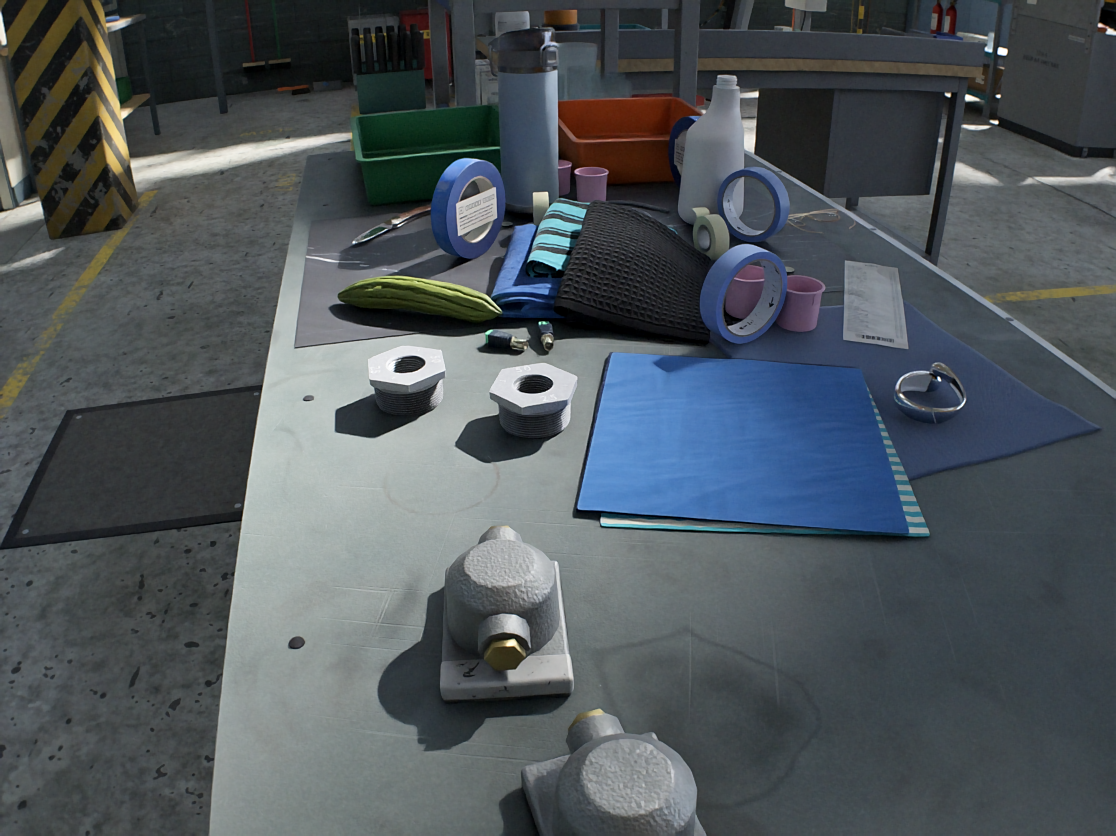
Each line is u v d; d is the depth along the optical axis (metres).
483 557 0.465
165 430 2.257
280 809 0.389
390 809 0.392
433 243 1.070
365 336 0.840
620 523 0.582
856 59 2.413
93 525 1.892
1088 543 0.547
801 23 4.463
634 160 1.271
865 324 0.854
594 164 1.265
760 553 0.554
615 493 0.604
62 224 3.776
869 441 0.655
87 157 3.647
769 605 0.511
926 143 2.715
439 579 0.537
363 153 1.477
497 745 0.426
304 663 0.474
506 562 0.461
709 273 0.778
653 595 0.522
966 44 2.450
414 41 6.074
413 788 0.403
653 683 0.461
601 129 1.562
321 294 0.935
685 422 0.684
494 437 0.680
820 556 0.549
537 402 0.656
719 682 0.460
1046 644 0.469
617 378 0.748
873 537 0.564
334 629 0.498
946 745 0.413
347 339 0.835
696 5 1.582
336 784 0.403
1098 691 0.433
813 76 2.445
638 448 0.652
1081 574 0.520
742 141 1.068
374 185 1.198
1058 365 0.780
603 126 1.560
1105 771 0.386
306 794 0.397
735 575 0.536
